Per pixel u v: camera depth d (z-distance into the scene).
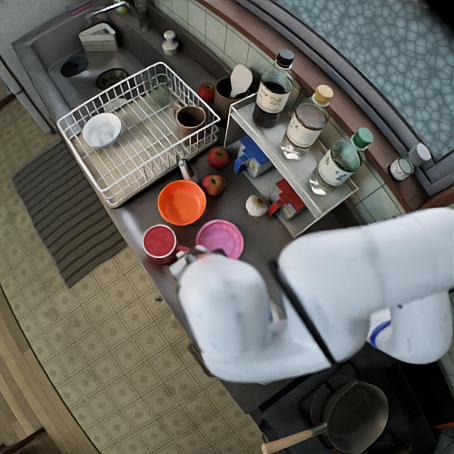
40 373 1.452
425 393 0.764
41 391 1.436
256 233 0.761
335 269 0.210
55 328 1.495
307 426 0.682
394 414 0.683
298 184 0.580
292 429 0.681
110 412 1.428
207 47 0.771
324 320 0.219
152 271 0.743
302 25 0.494
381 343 0.358
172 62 0.856
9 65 1.028
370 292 0.205
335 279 0.209
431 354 0.252
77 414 1.421
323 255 0.216
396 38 0.348
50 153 1.651
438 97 0.355
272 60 0.592
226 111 0.729
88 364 1.468
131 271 1.549
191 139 0.739
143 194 0.775
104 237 1.569
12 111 1.727
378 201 0.595
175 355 1.483
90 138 0.748
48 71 1.063
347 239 0.217
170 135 0.801
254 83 0.720
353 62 0.471
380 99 0.469
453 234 0.181
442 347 0.246
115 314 1.513
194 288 0.244
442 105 0.358
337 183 0.526
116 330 1.499
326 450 0.670
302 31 0.508
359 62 0.458
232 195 0.777
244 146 0.695
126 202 0.771
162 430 1.417
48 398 1.430
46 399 1.429
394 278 0.197
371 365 0.708
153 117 0.812
